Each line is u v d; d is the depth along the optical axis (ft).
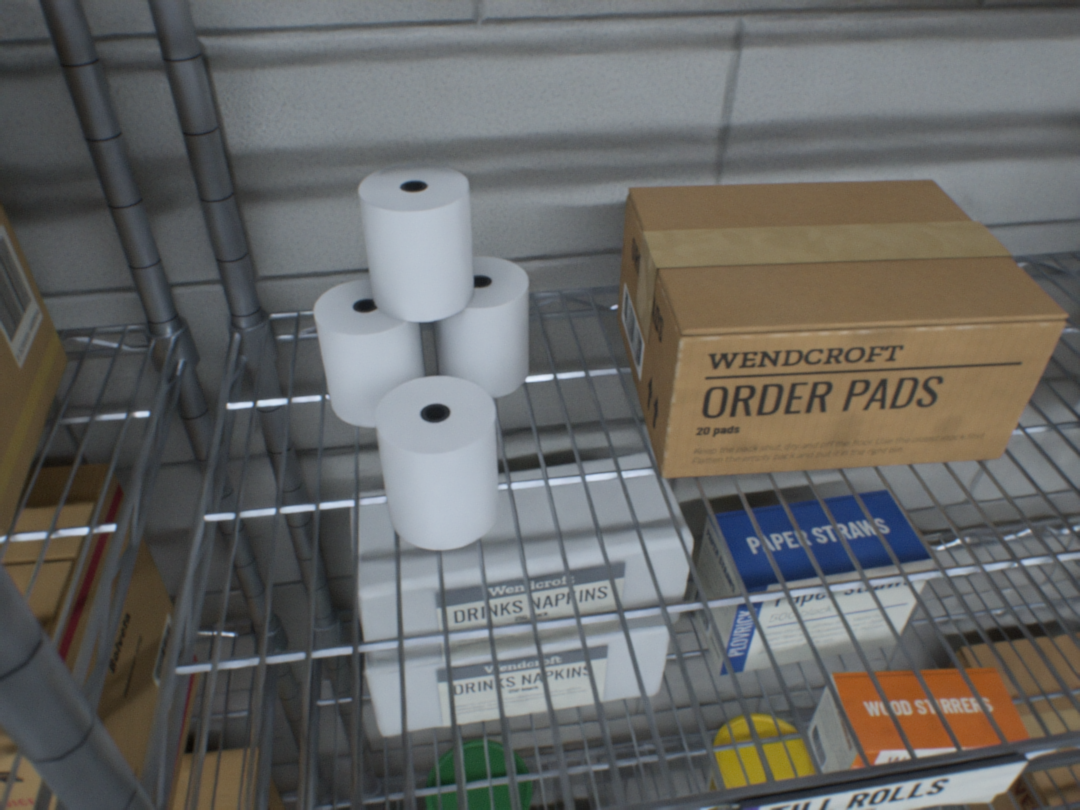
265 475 2.864
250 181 2.207
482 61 2.105
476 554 2.363
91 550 2.182
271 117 2.111
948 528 3.674
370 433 2.818
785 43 2.194
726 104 2.277
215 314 2.442
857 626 2.967
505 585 2.351
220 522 2.730
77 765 0.991
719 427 1.764
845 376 1.703
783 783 1.336
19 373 1.860
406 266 1.760
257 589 2.968
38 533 1.734
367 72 2.079
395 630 2.384
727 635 2.862
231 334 2.280
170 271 2.334
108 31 1.927
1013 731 2.455
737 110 2.293
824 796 1.319
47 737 0.939
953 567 1.688
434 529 1.657
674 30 2.129
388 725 2.744
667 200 2.015
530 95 2.179
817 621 2.893
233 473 2.836
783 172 2.435
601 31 2.103
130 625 2.397
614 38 2.119
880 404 1.762
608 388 2.855
